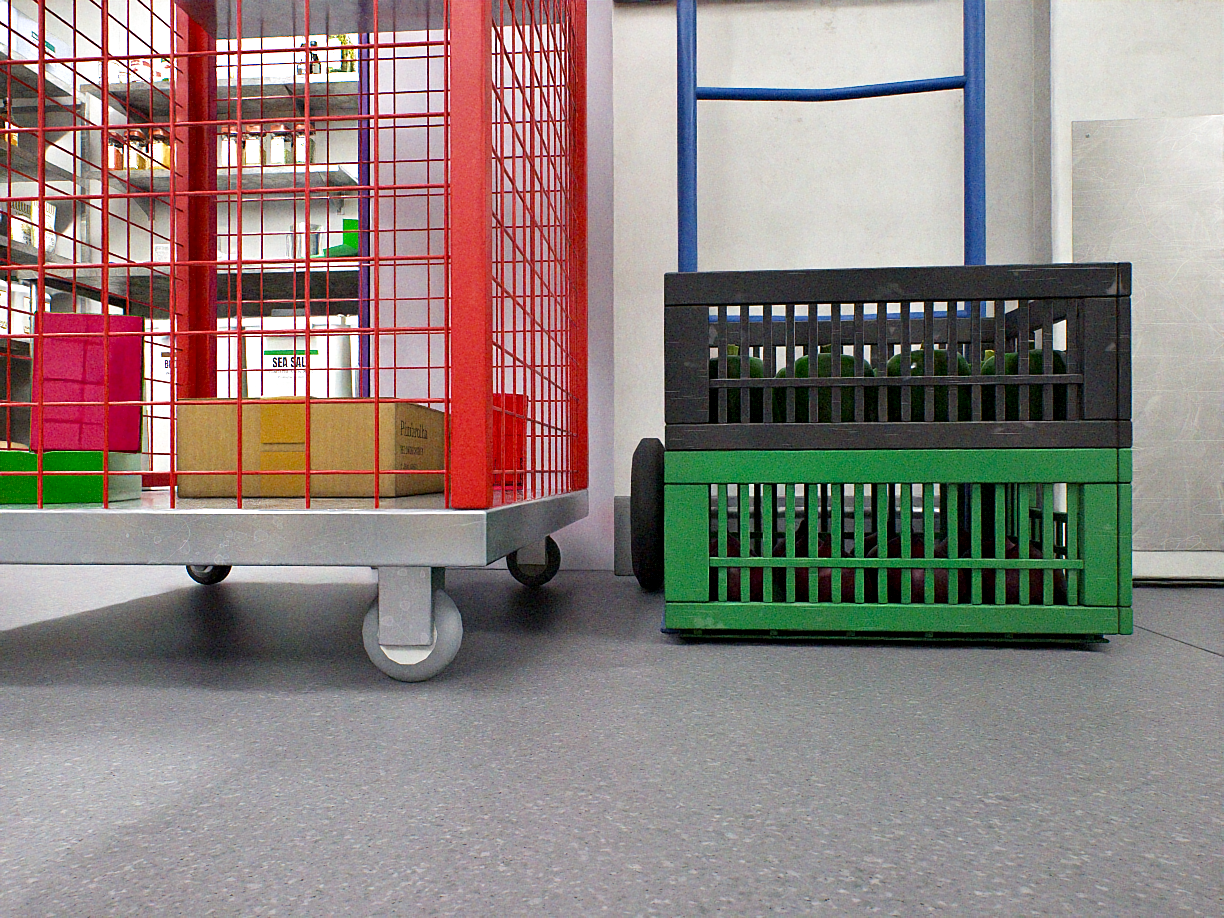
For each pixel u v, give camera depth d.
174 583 1.236
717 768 0.462
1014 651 0.755
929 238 1.273
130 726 0.542
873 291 0.765
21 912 0.314
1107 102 1.159
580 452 1.225
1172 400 1.147
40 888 0.332
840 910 0.313
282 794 0.427
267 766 0.468
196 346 1.277
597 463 1.378
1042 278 0.753
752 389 0.802
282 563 0.604
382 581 0.638
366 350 1.416
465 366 0.593
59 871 0.346
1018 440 0.754
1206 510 1.142
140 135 3.522
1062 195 1.163
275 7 1.186
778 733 0.522
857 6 1.286
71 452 0.727
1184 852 0.360
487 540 0.595
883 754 0.484
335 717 0.560
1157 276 1.150
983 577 0.817
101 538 0.616
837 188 1.286
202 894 0.327
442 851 0.362
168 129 3.757
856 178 1.284
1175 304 1.148
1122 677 0.660
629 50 1.315
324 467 0.849
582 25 1.230
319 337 3.058
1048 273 0.752
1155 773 0.453
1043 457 0.752
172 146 0.624
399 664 0.645
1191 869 0.344
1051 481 0.752
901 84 1.081
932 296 0.761
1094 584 0.749
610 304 1.379
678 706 0.583
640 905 0.317
